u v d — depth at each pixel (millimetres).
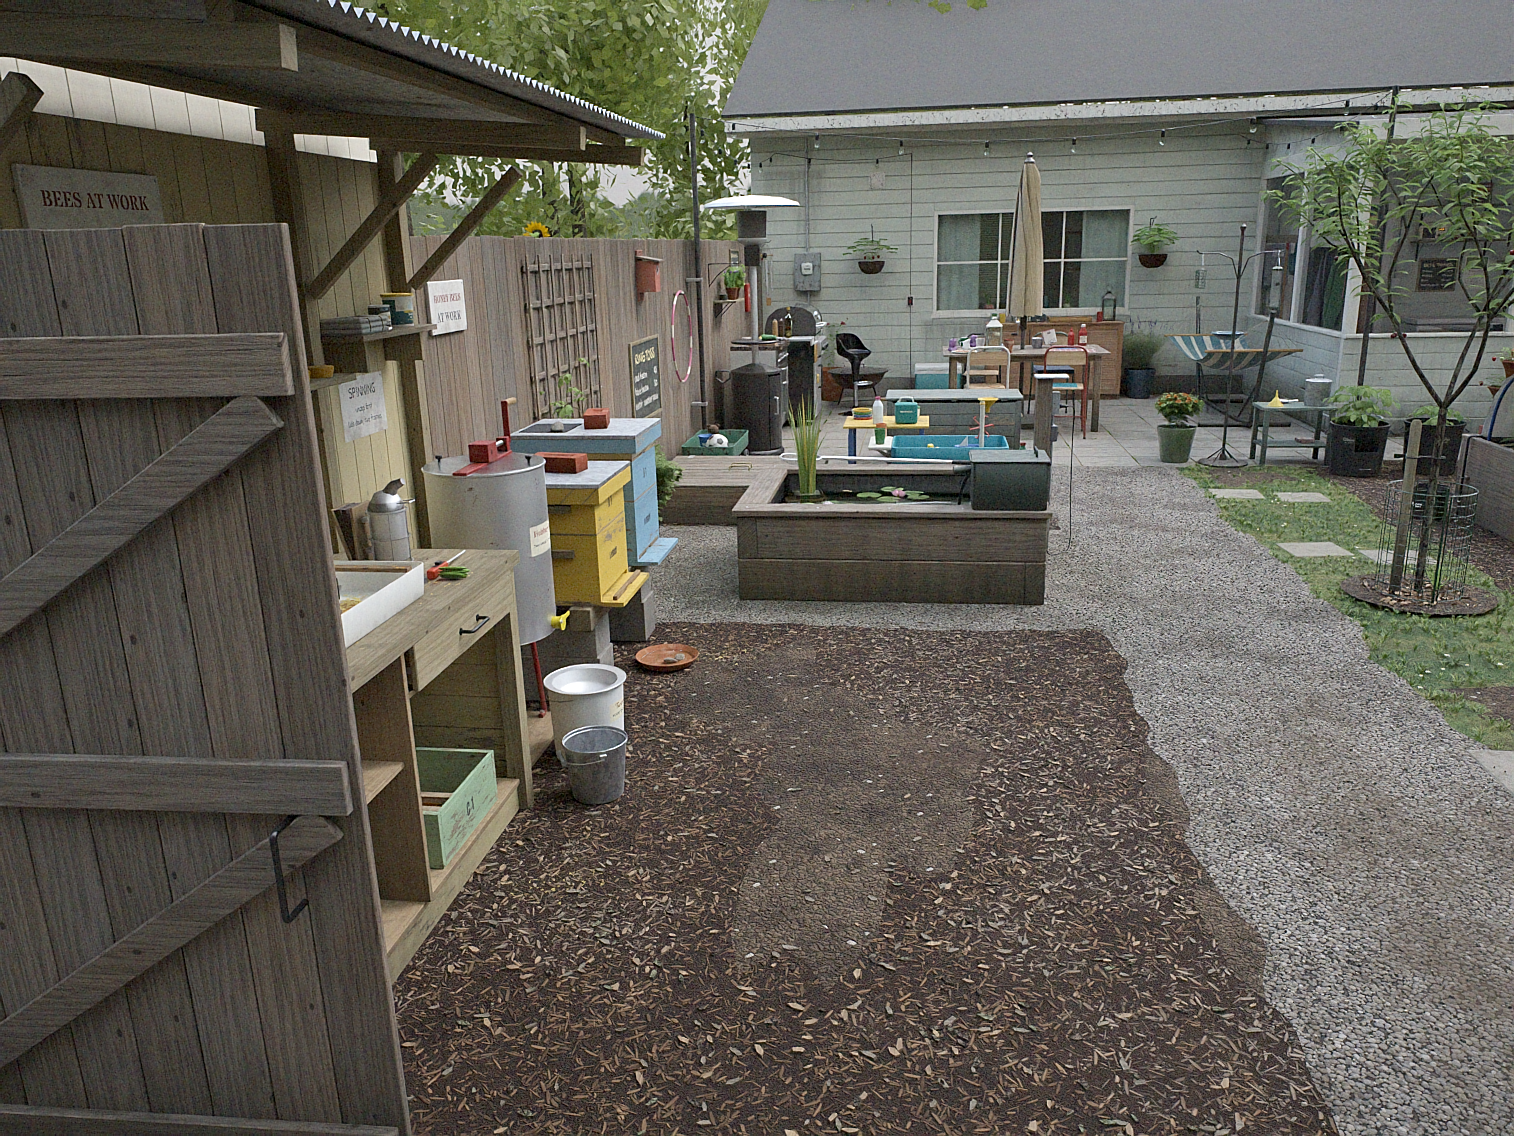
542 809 3658
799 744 4086
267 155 3181
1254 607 5457
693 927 3000
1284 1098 2351
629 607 5164
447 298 4480
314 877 1880
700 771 3895
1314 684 4506
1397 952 2818
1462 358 5274
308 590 1734
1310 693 4419
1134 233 12497
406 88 2729
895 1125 2308
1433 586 5334
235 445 1658
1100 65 12620
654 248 7954
